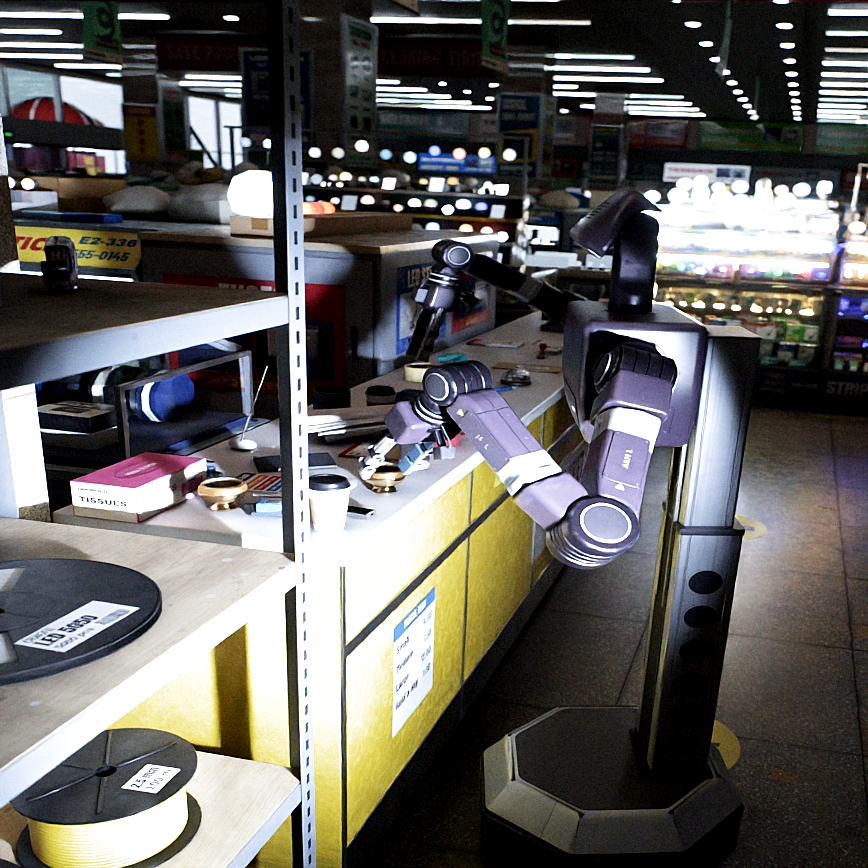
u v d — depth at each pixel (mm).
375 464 1472
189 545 1364
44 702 950
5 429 1390
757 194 6322
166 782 1274
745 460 5018
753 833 2087
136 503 1535
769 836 2079
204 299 1119
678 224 6488
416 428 1367
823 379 6207
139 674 1014
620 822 1787
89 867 1235
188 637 1097
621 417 1356
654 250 1598
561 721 2091
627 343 1490
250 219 2811
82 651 1028
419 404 1365
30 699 954
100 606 1134
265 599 1254
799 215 6232
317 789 1663
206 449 1977
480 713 2509
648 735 1919
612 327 1512
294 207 1167
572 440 3113
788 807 2181
